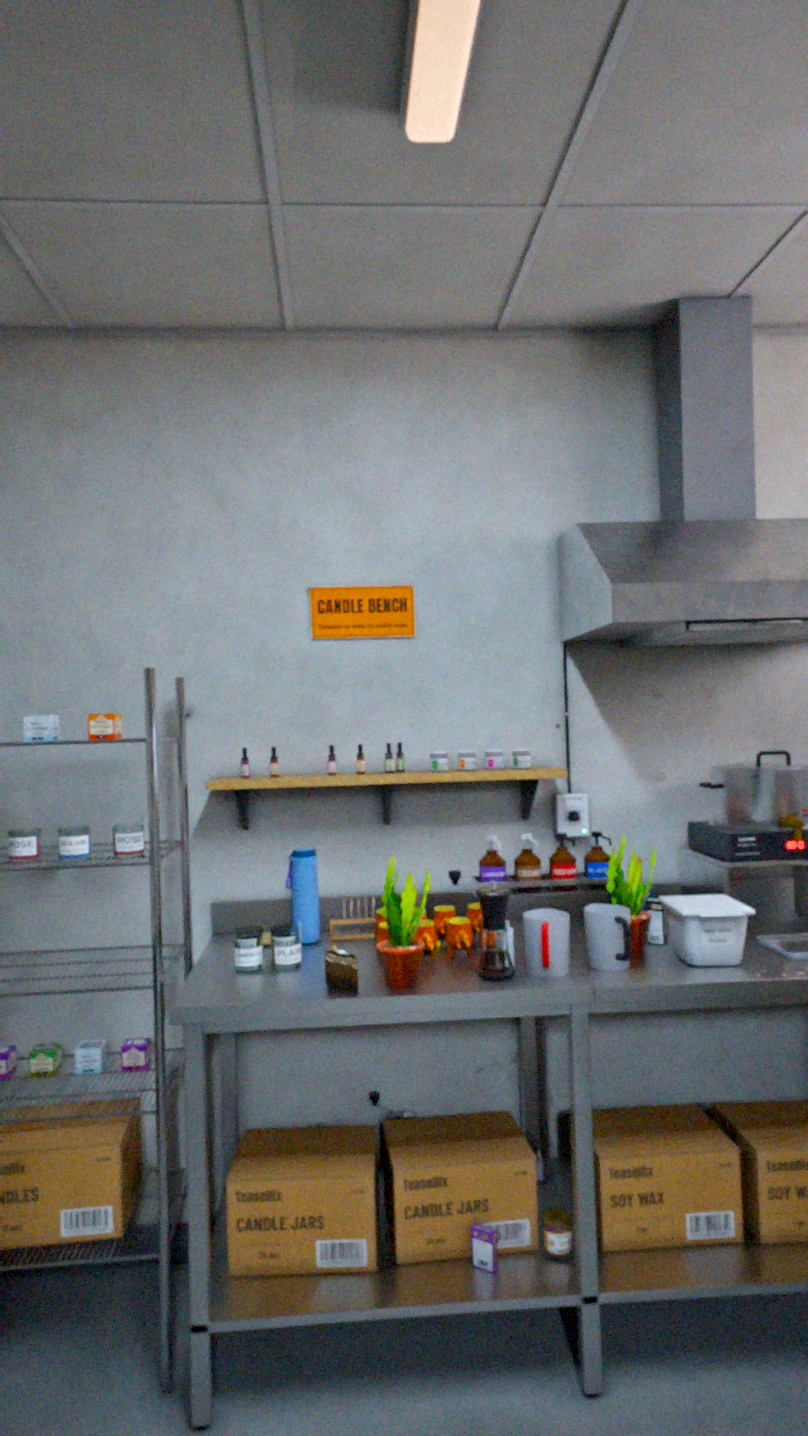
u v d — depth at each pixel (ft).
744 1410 6.473
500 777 7.969
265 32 4.924
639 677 8.732
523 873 8.171
